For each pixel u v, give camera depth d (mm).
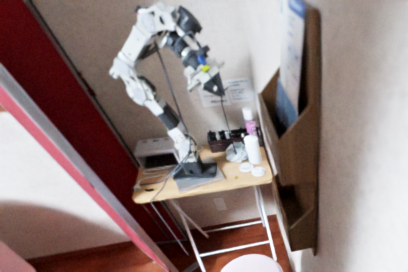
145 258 1794
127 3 948
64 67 979
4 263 1130
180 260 1789
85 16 944
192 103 1264
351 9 192
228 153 1330
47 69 975
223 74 1205
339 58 232
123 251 1830
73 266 1740
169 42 812
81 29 967
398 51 151
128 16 975
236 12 1050
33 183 1349
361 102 211
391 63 160
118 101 1174
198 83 874
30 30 885
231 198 1791
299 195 583
